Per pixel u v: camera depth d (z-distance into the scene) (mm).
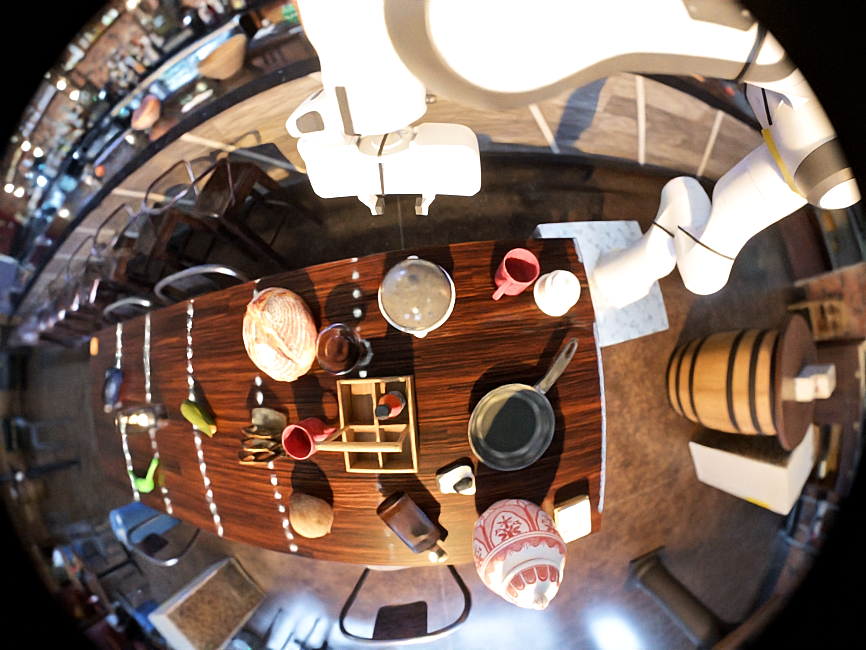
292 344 548
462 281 623
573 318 594
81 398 1746
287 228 1688
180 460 615
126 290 1650
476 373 595
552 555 325
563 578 1240
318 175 252
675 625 930
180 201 1369
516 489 553
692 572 1058
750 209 170
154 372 662
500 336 602
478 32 55
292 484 587
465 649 1180
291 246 1665
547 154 1406
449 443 580
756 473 654
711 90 512
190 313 673
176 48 1036
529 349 593
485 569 349
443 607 1273
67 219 744
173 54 1080
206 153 1078
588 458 547
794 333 473
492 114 1234
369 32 98
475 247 631
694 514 1179
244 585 1249
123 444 642
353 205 1669
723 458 936
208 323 662
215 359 645
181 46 1049
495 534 393
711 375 924
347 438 537
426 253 637
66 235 781
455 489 538
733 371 774
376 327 623
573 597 1197
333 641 1243
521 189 1608
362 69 124
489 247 629
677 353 1314
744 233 202
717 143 970
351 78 129
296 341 553
